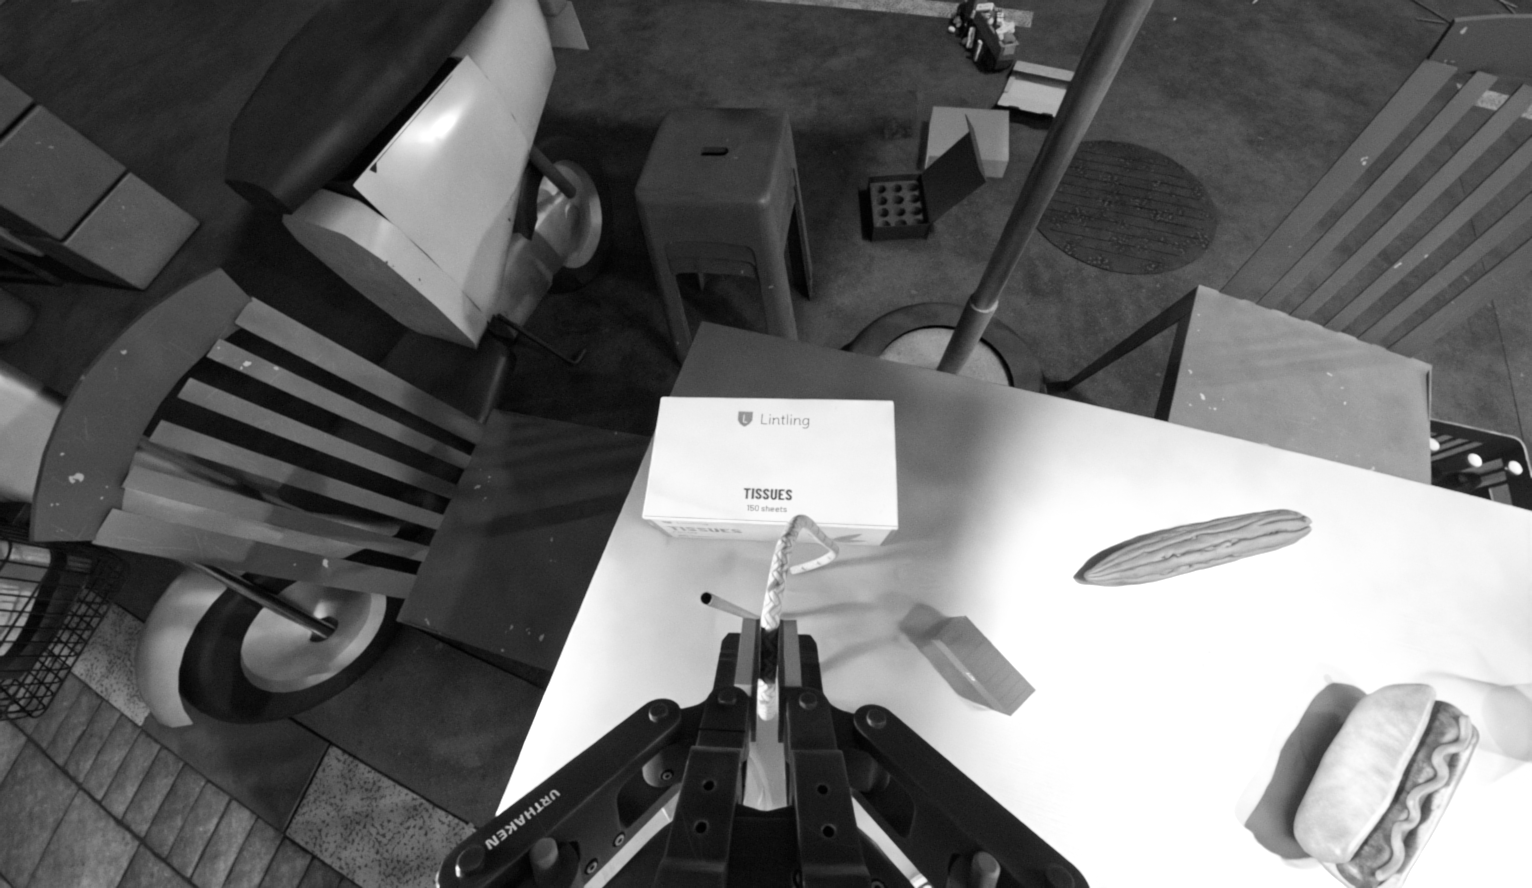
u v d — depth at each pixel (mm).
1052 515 391
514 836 88
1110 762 326
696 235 892
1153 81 1582
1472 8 1616
